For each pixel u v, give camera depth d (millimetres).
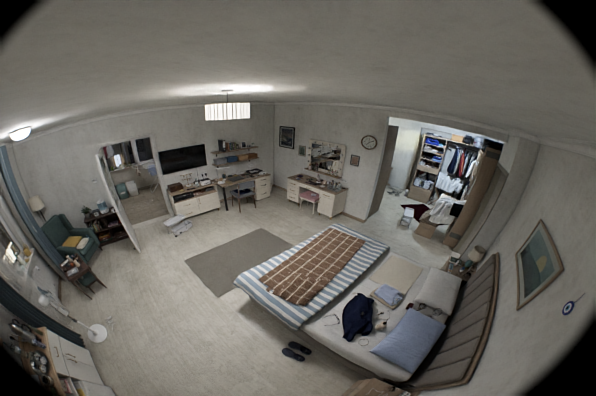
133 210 4232
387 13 190
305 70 806
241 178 4517
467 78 430
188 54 451
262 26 301
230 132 4280
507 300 715
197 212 4064
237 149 4386
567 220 442
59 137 1869
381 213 4491
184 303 2073
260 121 4676
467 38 180
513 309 568
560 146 609
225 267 2809
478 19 102
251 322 1925
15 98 181
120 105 1544
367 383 815
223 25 277
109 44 219
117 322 1482
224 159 4265
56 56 144
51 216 2089
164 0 130
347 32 314
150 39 270
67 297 1485
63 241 2111
